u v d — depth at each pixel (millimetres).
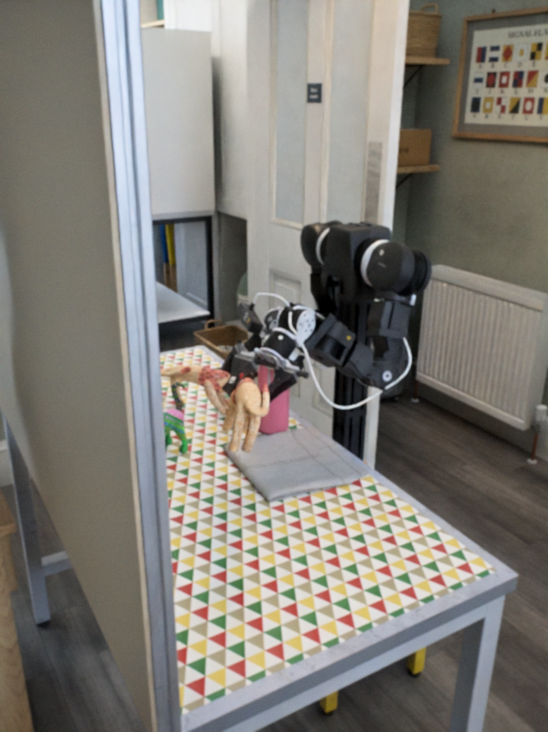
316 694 912
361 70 2282
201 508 1223
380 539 1142
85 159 580
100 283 611
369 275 1394
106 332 623
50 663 1892
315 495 1267
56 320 821
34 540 1910
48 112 666
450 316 3176
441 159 3213
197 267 4603
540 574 2273
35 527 1898
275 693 852
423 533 1159
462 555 1104
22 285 1000
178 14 4136
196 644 917
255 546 1120
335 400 1647
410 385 3687
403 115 3266
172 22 4206
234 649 910
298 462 1370
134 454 631
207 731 810
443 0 3024
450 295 3160
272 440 1444
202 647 912
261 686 854
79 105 567
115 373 622
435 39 2930
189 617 965
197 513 1208
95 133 541
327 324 1302
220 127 3938
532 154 2785
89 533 886
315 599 1003
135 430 624
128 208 552
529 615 2090
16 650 1454
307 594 1013
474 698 1140
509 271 2998
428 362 3378
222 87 3842
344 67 2349
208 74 3739
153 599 701
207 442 1459
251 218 3124
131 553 696
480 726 1184
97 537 842
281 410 1473
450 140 3144
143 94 528
